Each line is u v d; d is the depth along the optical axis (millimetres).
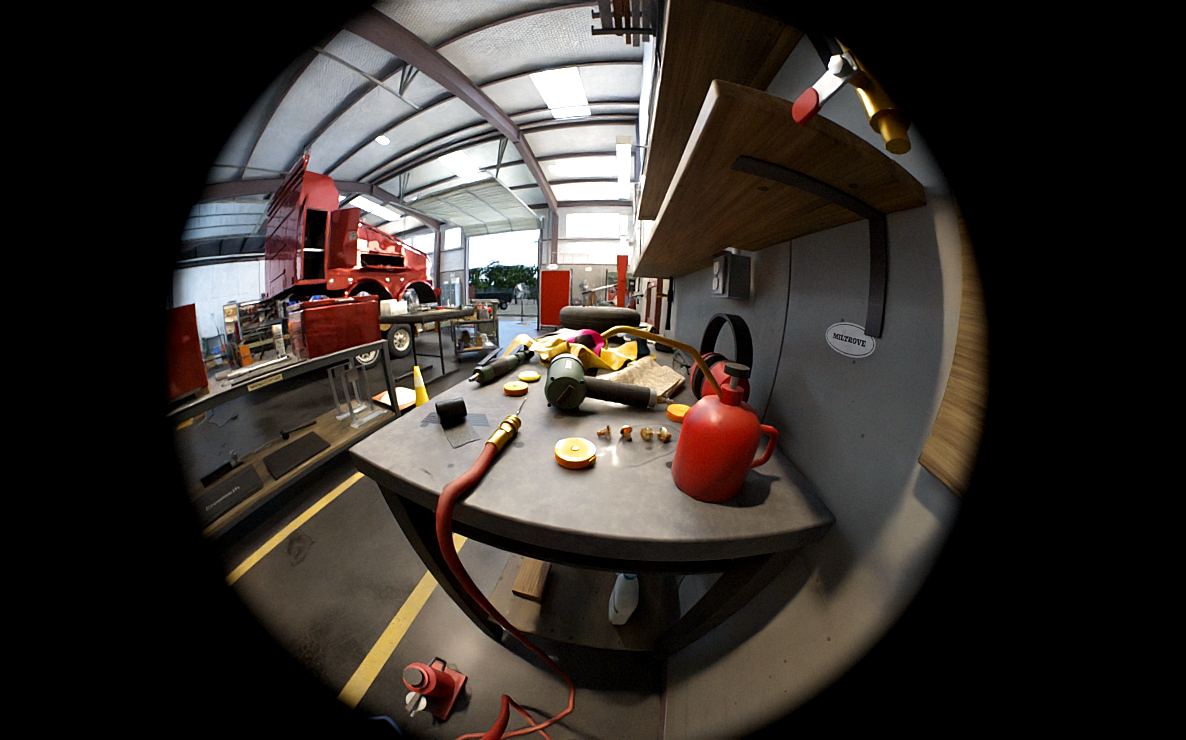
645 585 558
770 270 358
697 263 674
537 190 7767
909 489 65
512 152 5492
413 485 210
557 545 188
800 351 281
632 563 283
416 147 4304
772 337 363
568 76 2541
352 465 1169
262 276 4331
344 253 2334
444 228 9860
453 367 3522
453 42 1277
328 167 3267
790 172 119
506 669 358
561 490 229
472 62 1840
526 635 497
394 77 1554
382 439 273
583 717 206
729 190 195
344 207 6384
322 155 2618
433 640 396
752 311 439
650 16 452
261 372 619
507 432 301
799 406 273
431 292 4858
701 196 227
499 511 194
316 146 2174
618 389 411
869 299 141
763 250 375
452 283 9939
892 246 96
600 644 374
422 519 286
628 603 399
